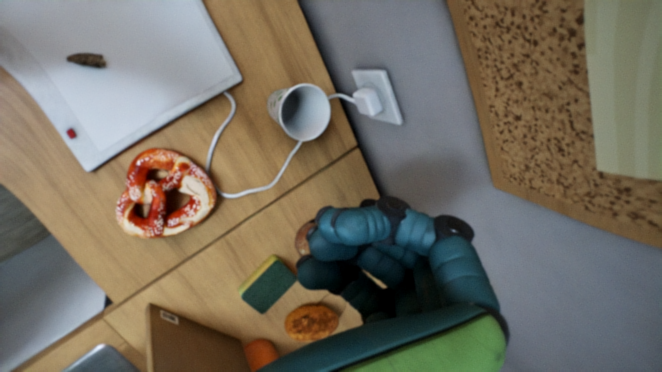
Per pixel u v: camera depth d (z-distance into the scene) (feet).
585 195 0.895
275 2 1.794
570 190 0.936
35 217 4.058
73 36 1.408
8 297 2.762
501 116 1.038
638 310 1.067
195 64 1.658
